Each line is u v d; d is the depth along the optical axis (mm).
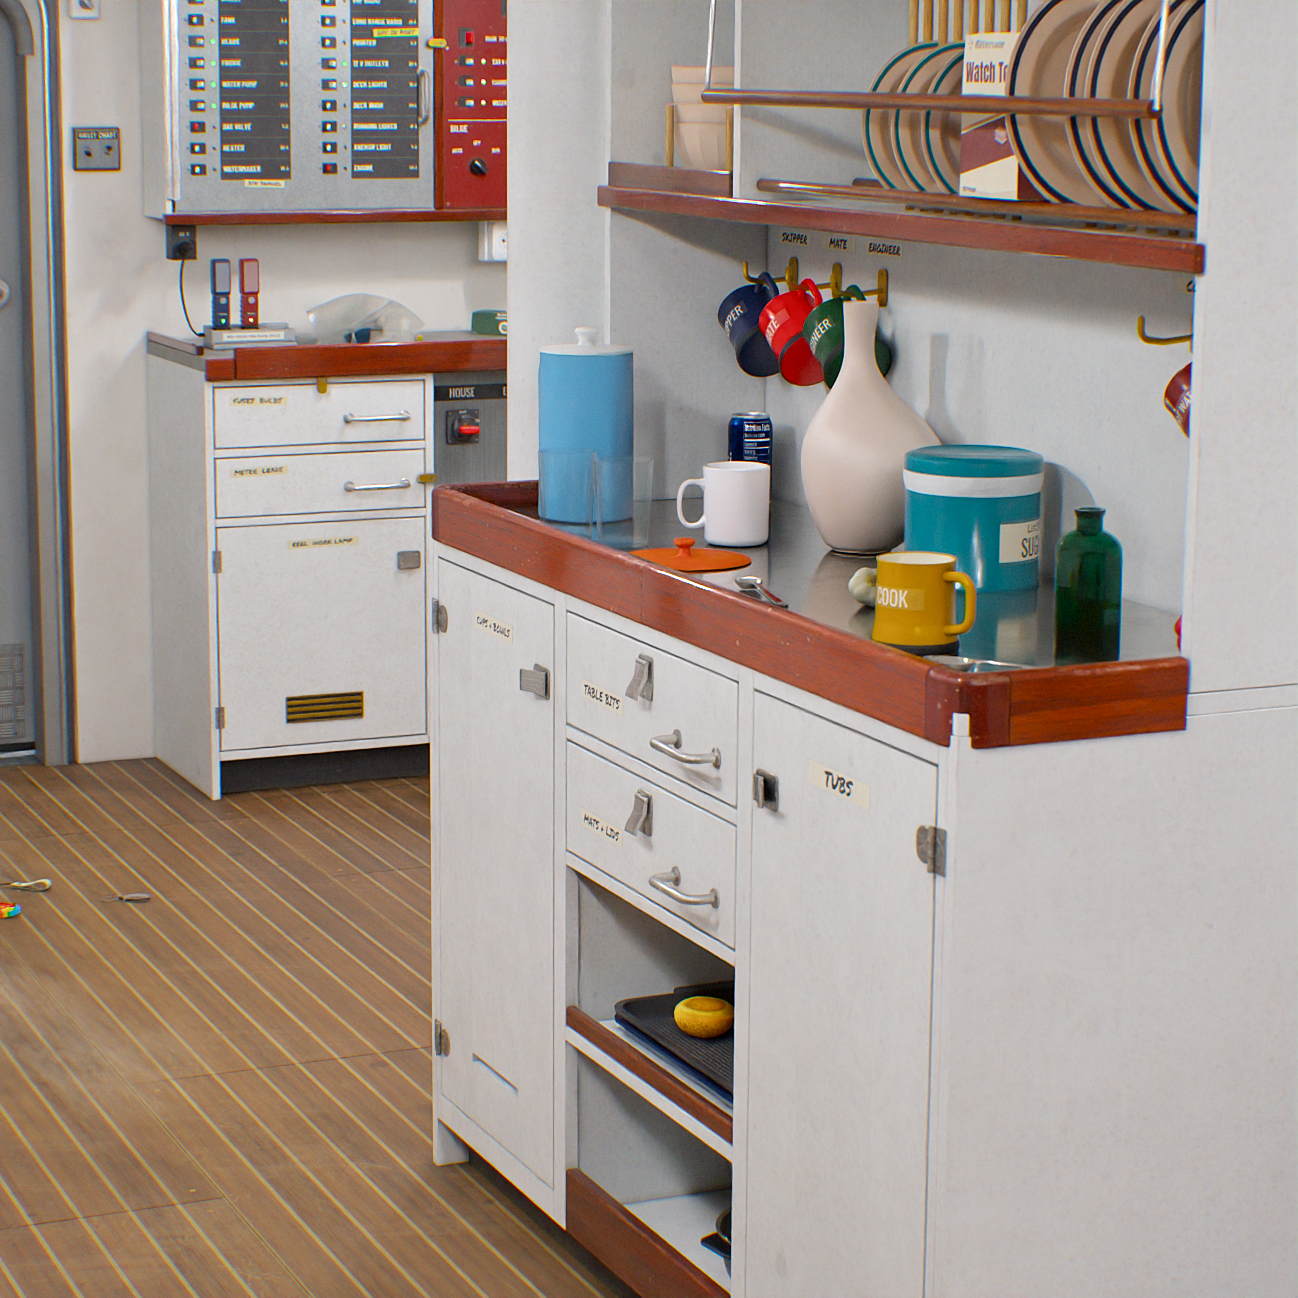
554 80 4102
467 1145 4247
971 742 2838
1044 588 3511
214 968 5149
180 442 6350
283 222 6427
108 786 6432
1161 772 2931
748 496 3773
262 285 6620
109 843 5964
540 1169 3876
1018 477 3461
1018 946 2899
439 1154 4232
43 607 6550
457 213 6579
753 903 3254
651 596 3426
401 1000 4982
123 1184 4154
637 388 4153
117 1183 4157
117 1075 4601
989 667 3048
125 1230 3990
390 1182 4171
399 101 6491
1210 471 2894
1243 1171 3055
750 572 3606
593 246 4149
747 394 4222
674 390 4176
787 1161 3222
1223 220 2852
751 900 3258
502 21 6554
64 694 6596
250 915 5470
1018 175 3176
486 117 6577
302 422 6258
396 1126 4391
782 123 3742
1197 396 2881
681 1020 3651
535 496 4117
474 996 4050
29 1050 4713
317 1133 4360
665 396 4172
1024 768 2867
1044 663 3070
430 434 6375
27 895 5588
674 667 3395
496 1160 4019
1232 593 2928
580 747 3662
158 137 6344
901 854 2946
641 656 3471
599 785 3613
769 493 3807
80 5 6331
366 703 6421
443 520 4016
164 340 6408
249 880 5704
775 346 4002
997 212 3239
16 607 6628
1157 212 2969
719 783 3310
